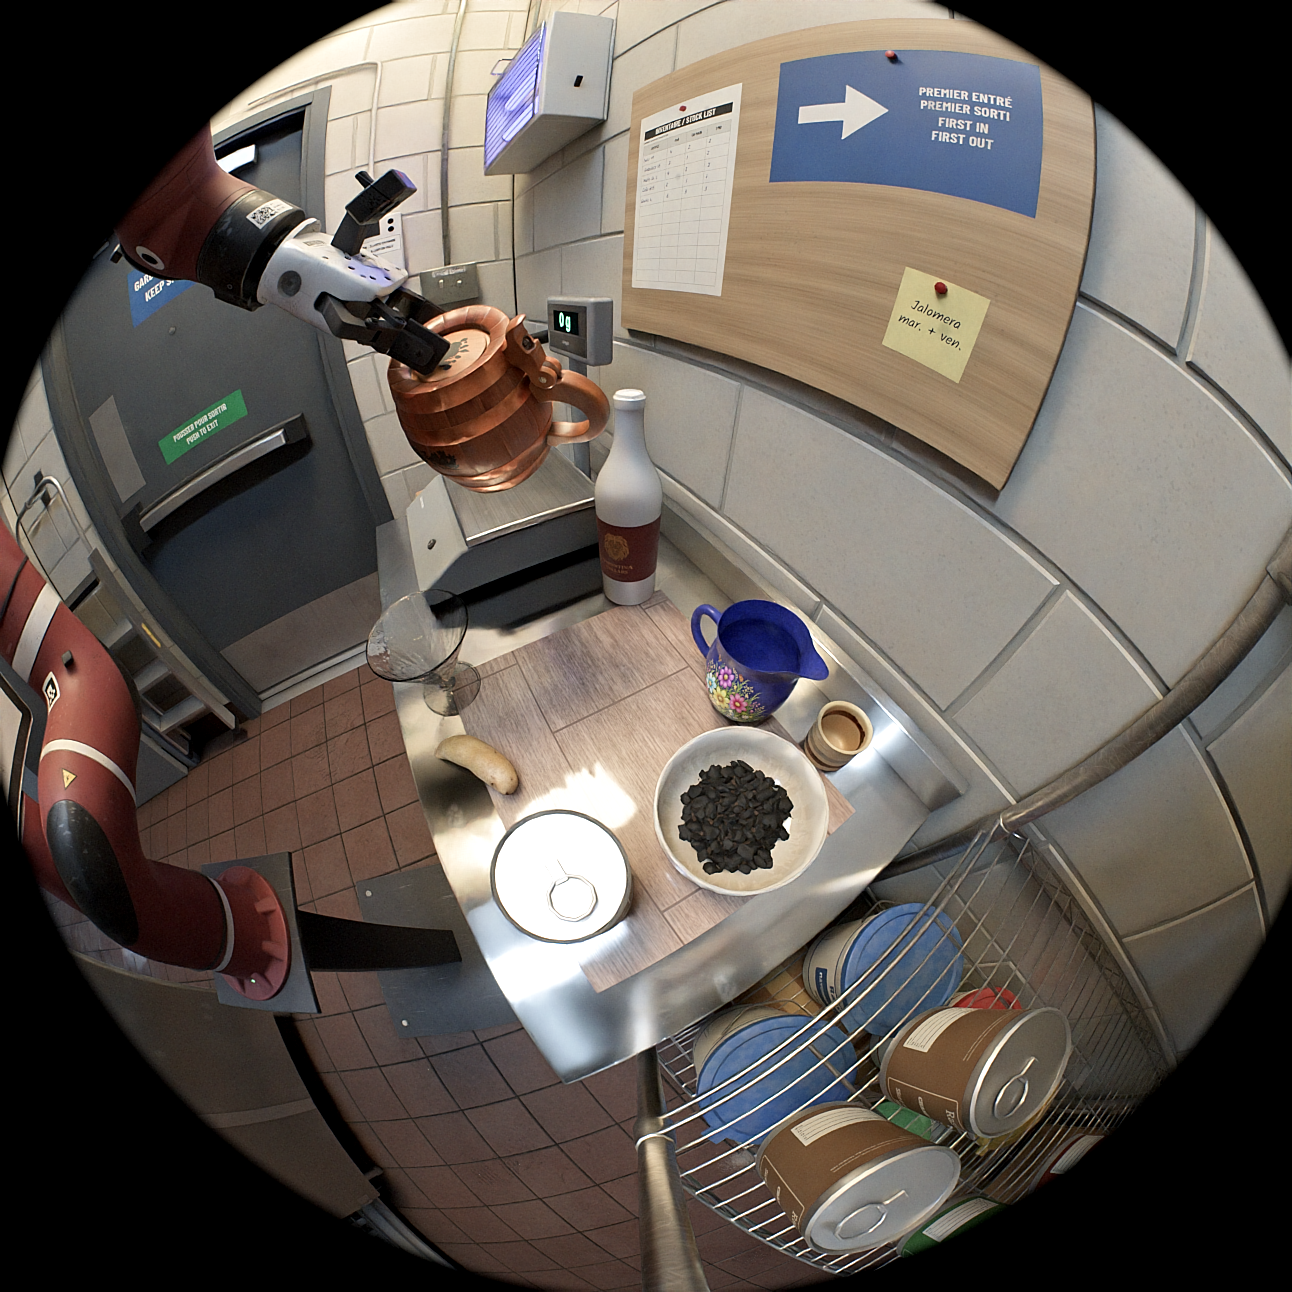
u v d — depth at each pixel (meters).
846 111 0.115
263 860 0.318
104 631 0.448
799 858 0.320
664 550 0.651
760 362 0.369
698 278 0.370
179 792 0.812
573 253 0.569
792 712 0.463
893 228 0.177
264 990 0.183
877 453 0.322
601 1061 0.205
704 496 0.582
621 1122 0.497
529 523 0.522
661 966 0.274
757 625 0.442
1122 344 0.094
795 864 0.315
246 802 0.924
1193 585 0.105
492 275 0.809
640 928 0.297
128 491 0.414
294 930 0.271
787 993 0.472
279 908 0.277
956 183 0.110
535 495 0.558
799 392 0.364
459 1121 0.405
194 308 0.305
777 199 0.232
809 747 0.406
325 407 0.826
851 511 0.377
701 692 0.475
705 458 0.542
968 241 0.139
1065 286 0.103
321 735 1.193
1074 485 0.177
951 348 0.204
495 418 0.258
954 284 0.171
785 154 0.188
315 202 0.334
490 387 0.237
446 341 0.217
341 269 0.132
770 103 0.148
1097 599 0.186
